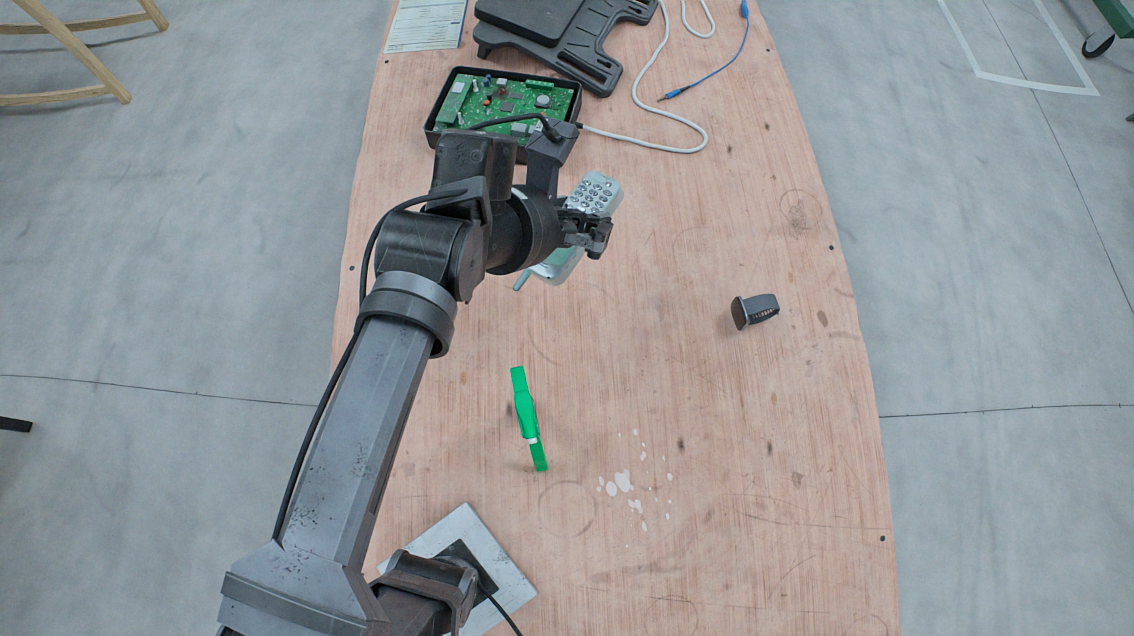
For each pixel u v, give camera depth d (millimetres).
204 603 1337
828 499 688
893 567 647
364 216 857
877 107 2008
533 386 754
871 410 732
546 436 728
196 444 1523
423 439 727
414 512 691
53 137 2056
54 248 1813
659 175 879
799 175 882
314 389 1595
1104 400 1530
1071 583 1313
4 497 1438
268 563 254
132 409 1560
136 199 1888
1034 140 1985
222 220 1829
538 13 916
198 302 1707
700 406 741
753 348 770
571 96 893
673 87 953
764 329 781
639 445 723
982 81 2115
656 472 709
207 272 1750
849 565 652
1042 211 1836
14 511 1421
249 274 1743
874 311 1673
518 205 471
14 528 1402
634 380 756
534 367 764
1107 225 1814
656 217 850
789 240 835
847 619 624
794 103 943
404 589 461
